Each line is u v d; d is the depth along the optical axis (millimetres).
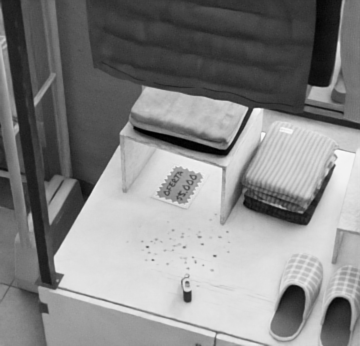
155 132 2722
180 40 2234
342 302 2610
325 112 3099
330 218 2830
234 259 2727
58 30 3074
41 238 2541
